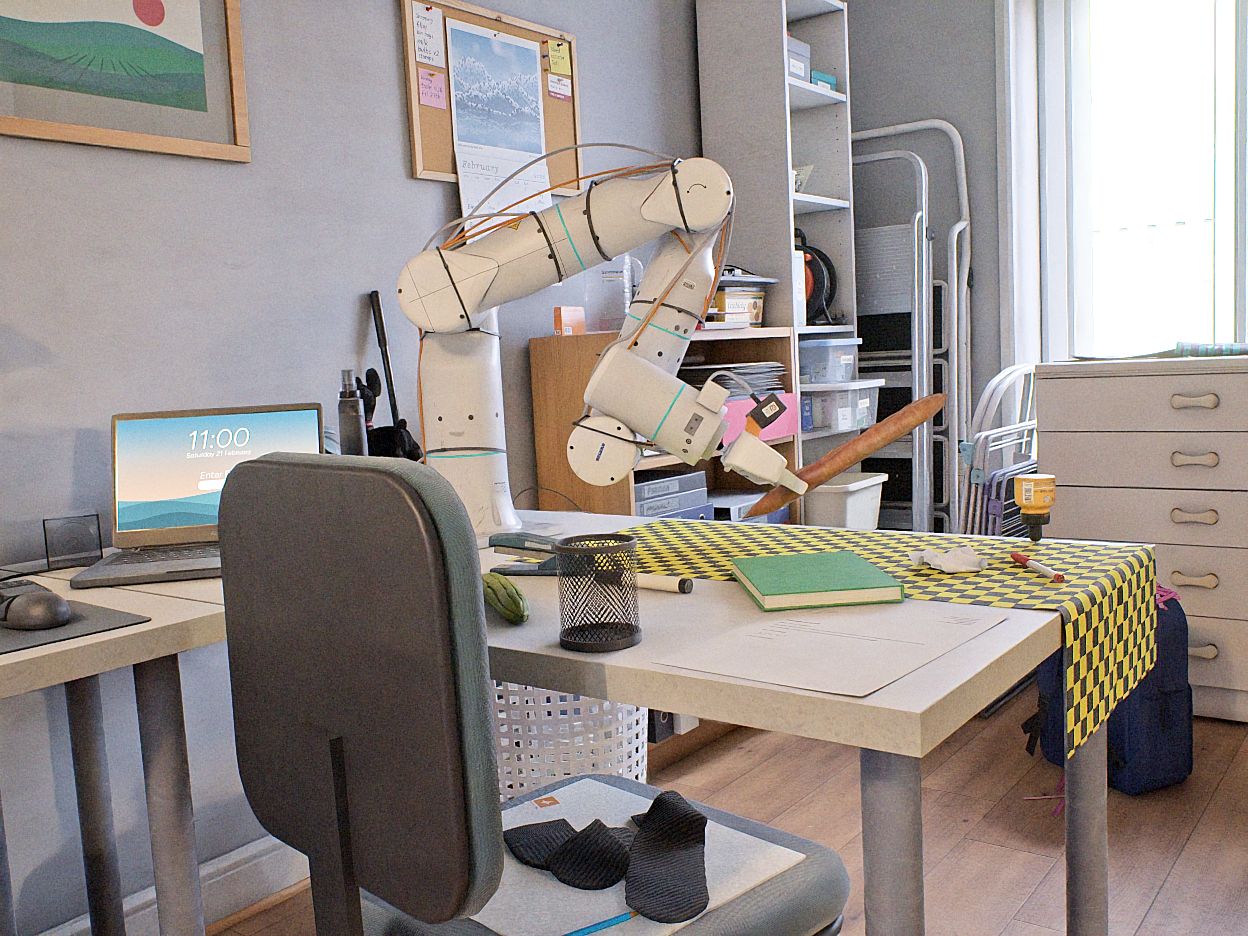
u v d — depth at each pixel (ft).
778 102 10.258
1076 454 9.761
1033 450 12.026
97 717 5.865
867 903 3.135
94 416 6.198
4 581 5.289
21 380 5.884
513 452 8.884
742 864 3.988
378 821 3.166
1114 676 4.136
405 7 7.835
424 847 3.003
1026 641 3.375
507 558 5.184
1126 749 8.013
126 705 6.382
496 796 2.966
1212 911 6.396
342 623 3.187
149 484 5.760
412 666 2.945
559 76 9.170
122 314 6.312
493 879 2.969
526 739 6.531
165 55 6.437
